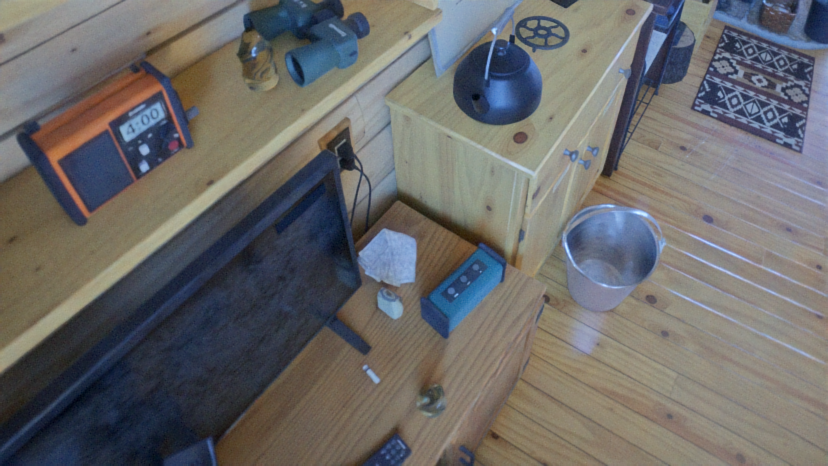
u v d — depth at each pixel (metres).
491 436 1.361
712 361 1.548
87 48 0.620
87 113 0.521
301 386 0.979
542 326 1.647
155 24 0.702
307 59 0.722
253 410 0.931
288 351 0.939
